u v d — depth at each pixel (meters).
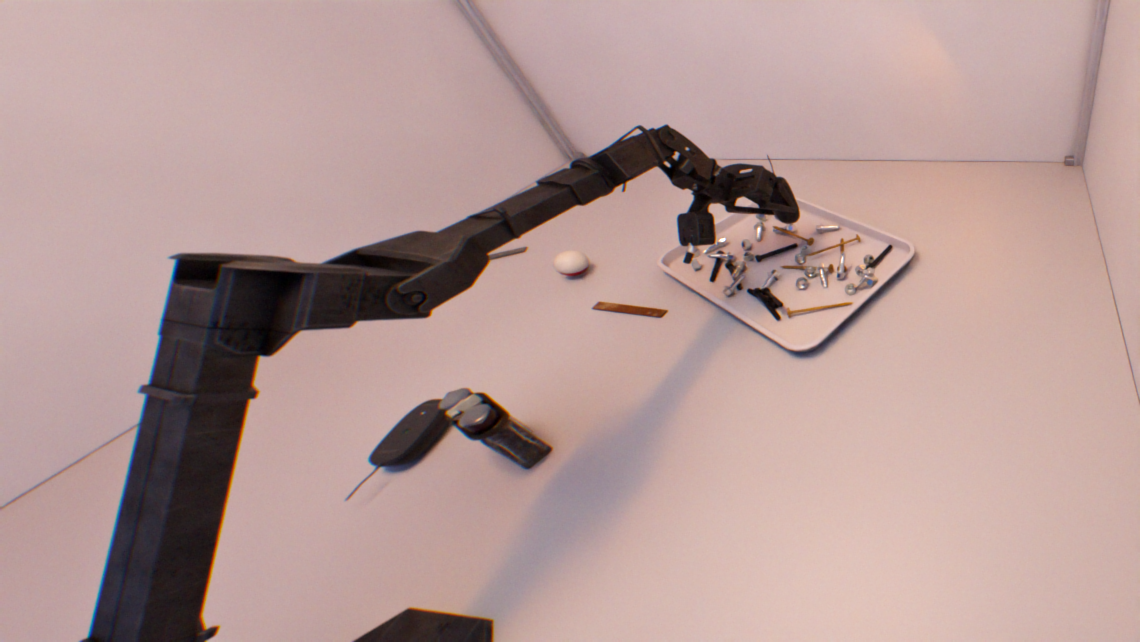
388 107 0.816
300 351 0.677
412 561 0.446
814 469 0.499
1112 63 0.747
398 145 0.831
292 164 0.708
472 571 0.437
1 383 0.506
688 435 0.539
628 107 1.052
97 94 0.554
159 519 0.249
